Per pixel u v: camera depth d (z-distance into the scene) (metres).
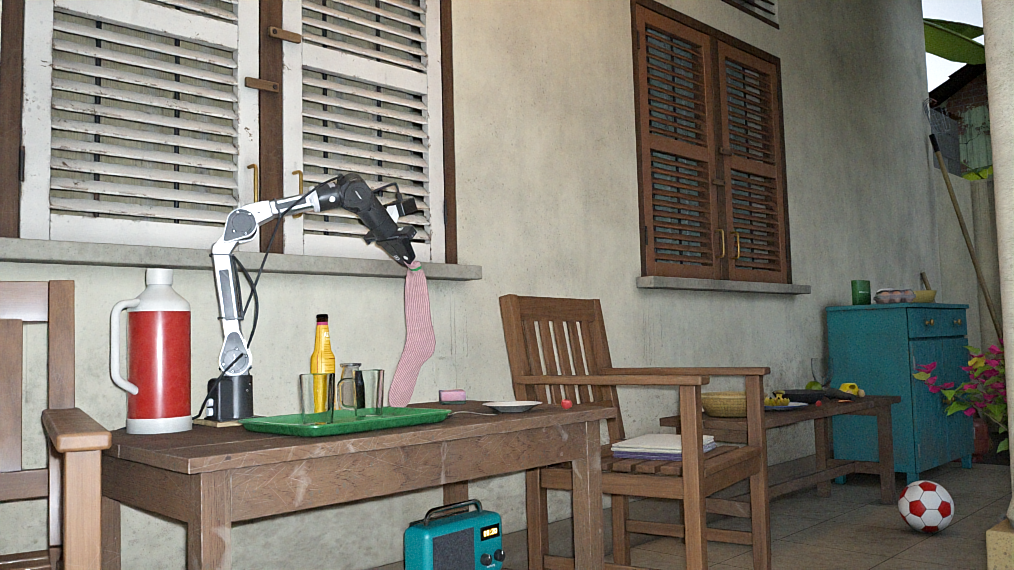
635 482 2.049
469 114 2.541
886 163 4.888
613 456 2.218
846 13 4.631
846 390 3.580
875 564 2.624
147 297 1.593
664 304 3.193
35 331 1.658
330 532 2.101
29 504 1.628
